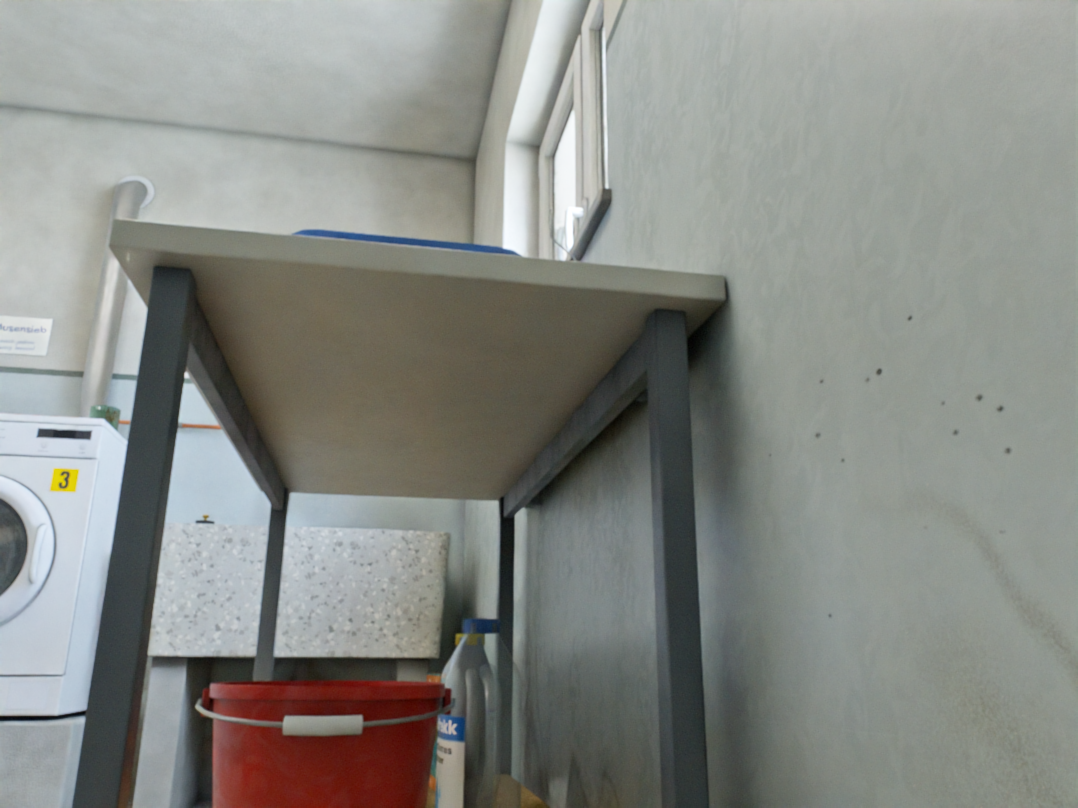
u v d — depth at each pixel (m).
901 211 0.594
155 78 3.274
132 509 0.744
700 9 1.024
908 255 0.583
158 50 3.123
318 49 3.114
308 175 3.618
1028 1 0.485
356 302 0.893
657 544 0.847
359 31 3.024
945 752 0.515
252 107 3.442
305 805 0.737
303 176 3.612
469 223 3.701
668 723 0.786
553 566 1.656
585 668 1.368
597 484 1.365
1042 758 0.442
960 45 0.542
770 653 0.746
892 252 0.601
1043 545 0.450
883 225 0.614
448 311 0.915
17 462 2.469
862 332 0.633
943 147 0.552
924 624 0.542
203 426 3.188
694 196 1.005
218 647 2.530
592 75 2.119
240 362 1.075
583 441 1.249
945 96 0.554
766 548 0.766
